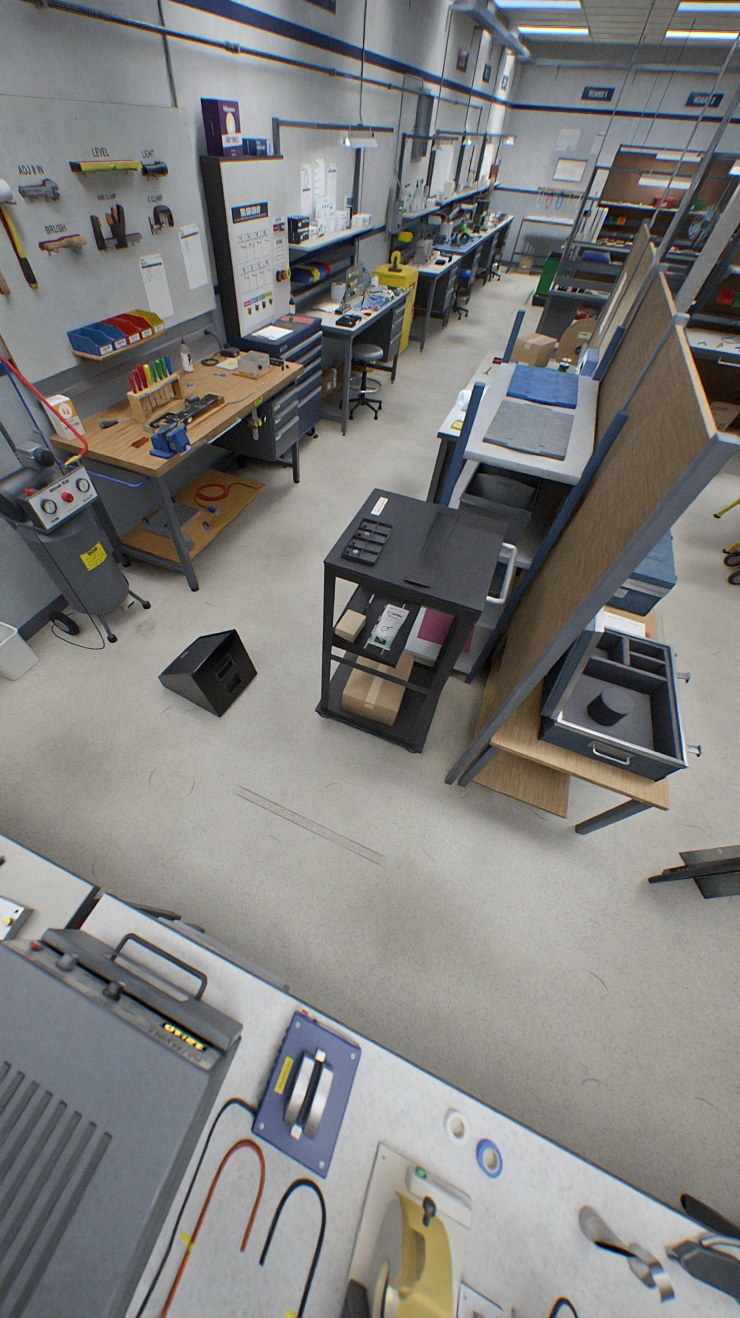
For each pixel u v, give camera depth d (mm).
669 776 2143
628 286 2241
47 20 1619
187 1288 624
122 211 2070
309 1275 633
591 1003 1564
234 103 2343
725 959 1670
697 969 1645
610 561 959
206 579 2875
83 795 1942
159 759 2066
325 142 3409
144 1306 610
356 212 4154
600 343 2458
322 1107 673
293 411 3112
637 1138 1358
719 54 7164
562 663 1275
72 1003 589
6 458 2029
